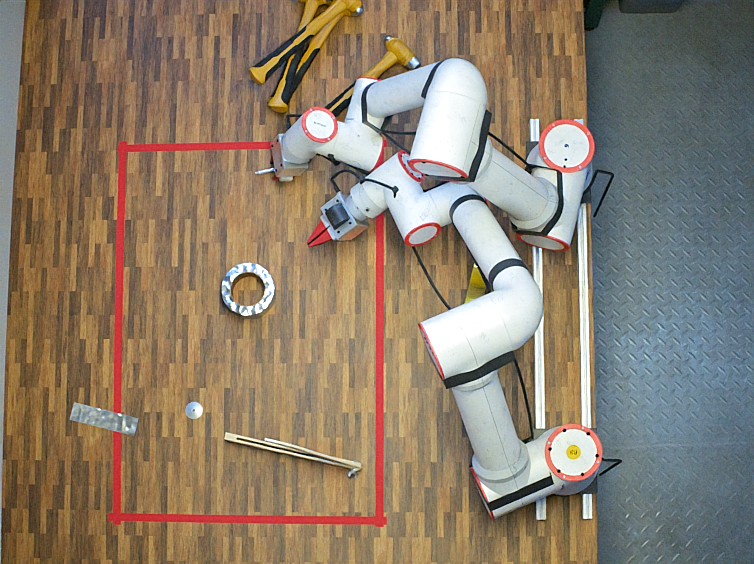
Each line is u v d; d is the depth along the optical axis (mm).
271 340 3535
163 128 3627
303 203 3590
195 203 3593
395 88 3243
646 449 4345
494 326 2958
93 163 3614
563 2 3668
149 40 3666
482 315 2964
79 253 3577
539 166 3358
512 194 3199
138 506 3472
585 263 3535
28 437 3503
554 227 3330
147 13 3679
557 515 3456
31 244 3582
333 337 3534
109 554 3453
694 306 4414
